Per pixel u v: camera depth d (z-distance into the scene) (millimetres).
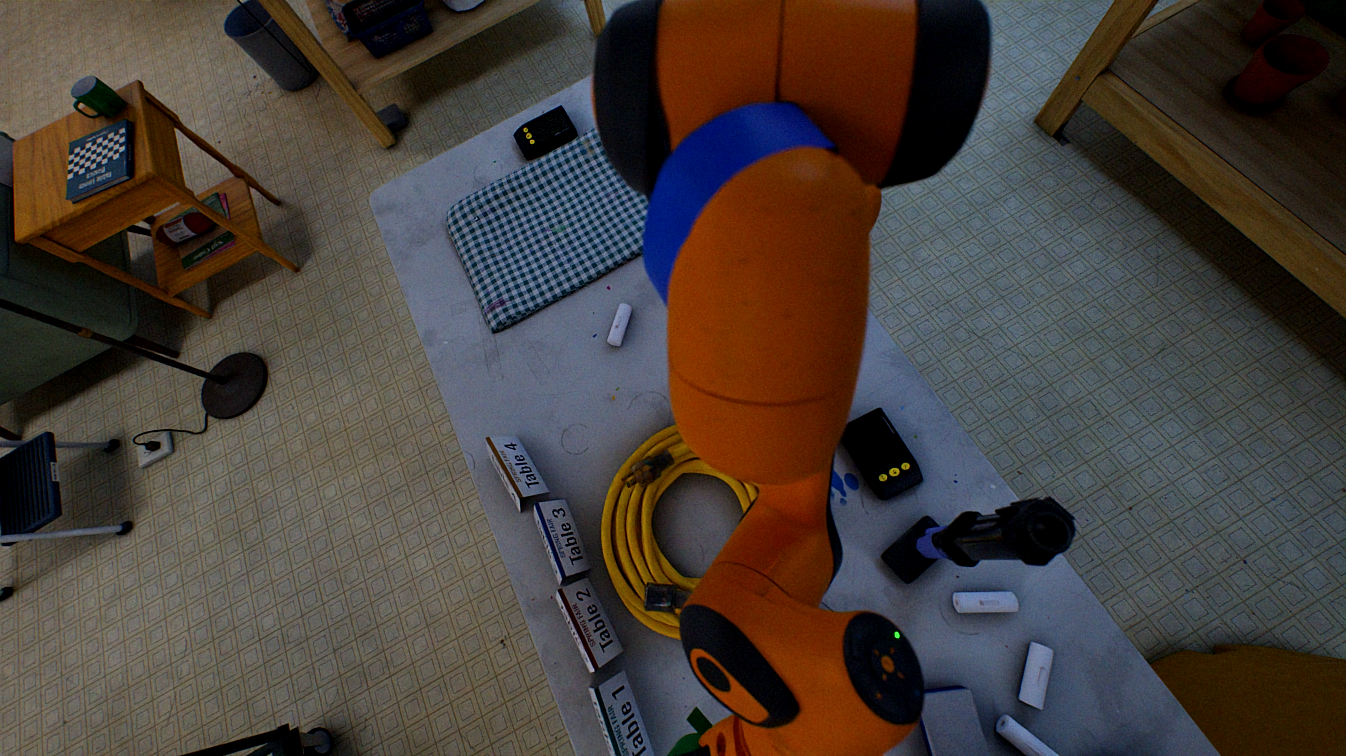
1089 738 674
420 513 1670
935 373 1588
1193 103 1493
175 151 1713
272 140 2356
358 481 1737
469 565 1593
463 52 2373
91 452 1927
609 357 951
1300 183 1372
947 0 244
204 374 1811
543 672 1464
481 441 931
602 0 2358
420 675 1507
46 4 3013
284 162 2297
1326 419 1401
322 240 2114
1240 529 1345
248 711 1541
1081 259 1643
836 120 260
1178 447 1428
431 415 1781
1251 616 1282
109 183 1522
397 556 1634
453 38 2007
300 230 2150
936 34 242
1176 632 1292
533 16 2388
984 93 264
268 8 1659
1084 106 1826
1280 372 1455
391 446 1763
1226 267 1572
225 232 1945
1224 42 1546
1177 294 1566
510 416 939
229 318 2047
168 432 1892
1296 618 1268
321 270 2063
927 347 1619
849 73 250
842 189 224
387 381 1851
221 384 1875
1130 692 684
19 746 1601
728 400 261
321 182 2225
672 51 264
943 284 1680
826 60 249
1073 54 1904
